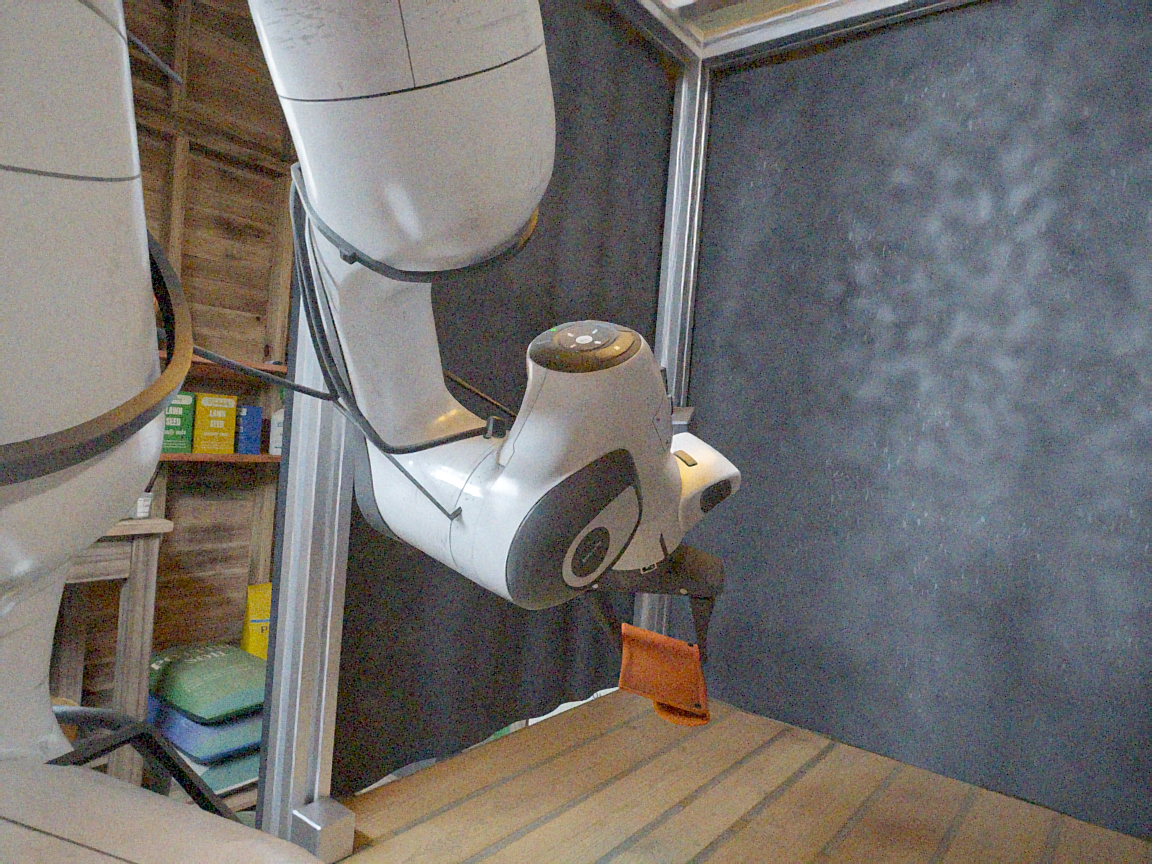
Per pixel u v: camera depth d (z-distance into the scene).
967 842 0.731
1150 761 0.772
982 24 0.890
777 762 0.878
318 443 0.621
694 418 0.665
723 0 0.988
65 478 0.118
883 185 0.949
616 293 1.024
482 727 0.869
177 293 0.152
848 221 0.972
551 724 0.937
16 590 0.134
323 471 0.626
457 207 0.291
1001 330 0.861
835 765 0.882
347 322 0.401
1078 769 0.804
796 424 1.008
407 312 0.422
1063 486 0.824
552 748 0.867
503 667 0.902
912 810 0.787
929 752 0.889
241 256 2.792
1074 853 0.728
